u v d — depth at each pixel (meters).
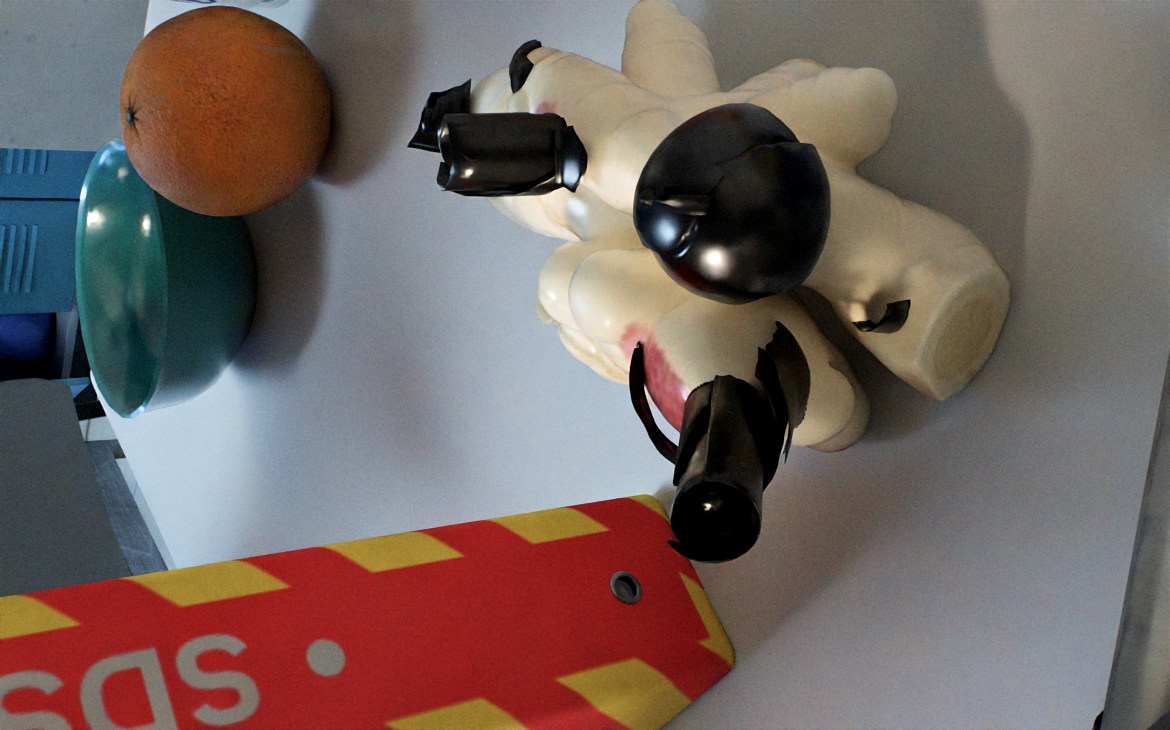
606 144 0.253
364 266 0.479
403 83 0.448
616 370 0.295
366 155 0.472
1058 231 0.250
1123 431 0.242
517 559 0.315
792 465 0.311
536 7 0.383
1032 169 0.254
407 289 0.454
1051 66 0.249
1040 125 0.252
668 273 0.231
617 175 0.251
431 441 0.448
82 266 0.595
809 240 0.219
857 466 0.295
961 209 0.268
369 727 0.270
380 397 0.475
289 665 0.270
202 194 0.460
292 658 0.271
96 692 0.248
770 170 0.215
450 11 0.420
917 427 0.281
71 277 2.898
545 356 0.390
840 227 0.235
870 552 0.293
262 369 0.560
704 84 0.271
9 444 1.232
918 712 0.285
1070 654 0.254
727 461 0.213
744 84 0.274
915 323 0.244
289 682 0.268
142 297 0.606
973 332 0.254
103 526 1.191
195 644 0.263
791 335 0.246
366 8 0.465
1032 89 0.253
